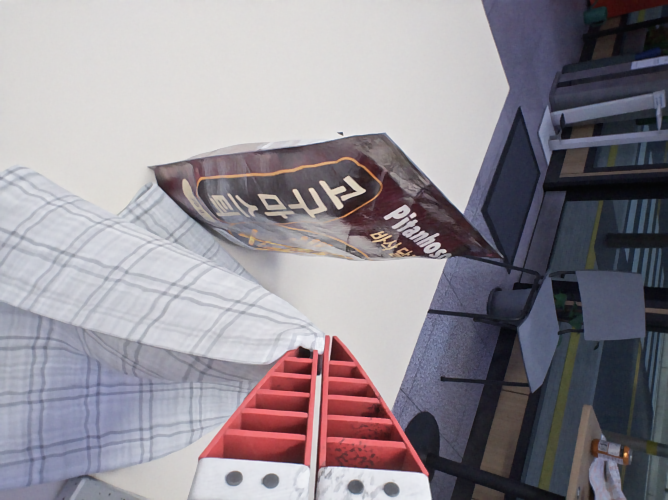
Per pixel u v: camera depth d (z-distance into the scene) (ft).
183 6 1.201
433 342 7.679
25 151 0.943
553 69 12.245
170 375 0.769
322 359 0.626
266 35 1.415
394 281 1.996
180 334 0.654
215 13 1.275
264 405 0.550
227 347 0.619
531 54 10.906
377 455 0.497
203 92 1.254
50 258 0.792
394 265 1.992
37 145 0.959
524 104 10.644
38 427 0.956
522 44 10.432
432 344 7.655
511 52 9.940
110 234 0.833
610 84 11.286
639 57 12.020
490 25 9.059
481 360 9.207
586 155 11.775
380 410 0.549
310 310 1.600
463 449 8.691
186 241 1.187
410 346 2.113
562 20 12.738
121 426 1.058
